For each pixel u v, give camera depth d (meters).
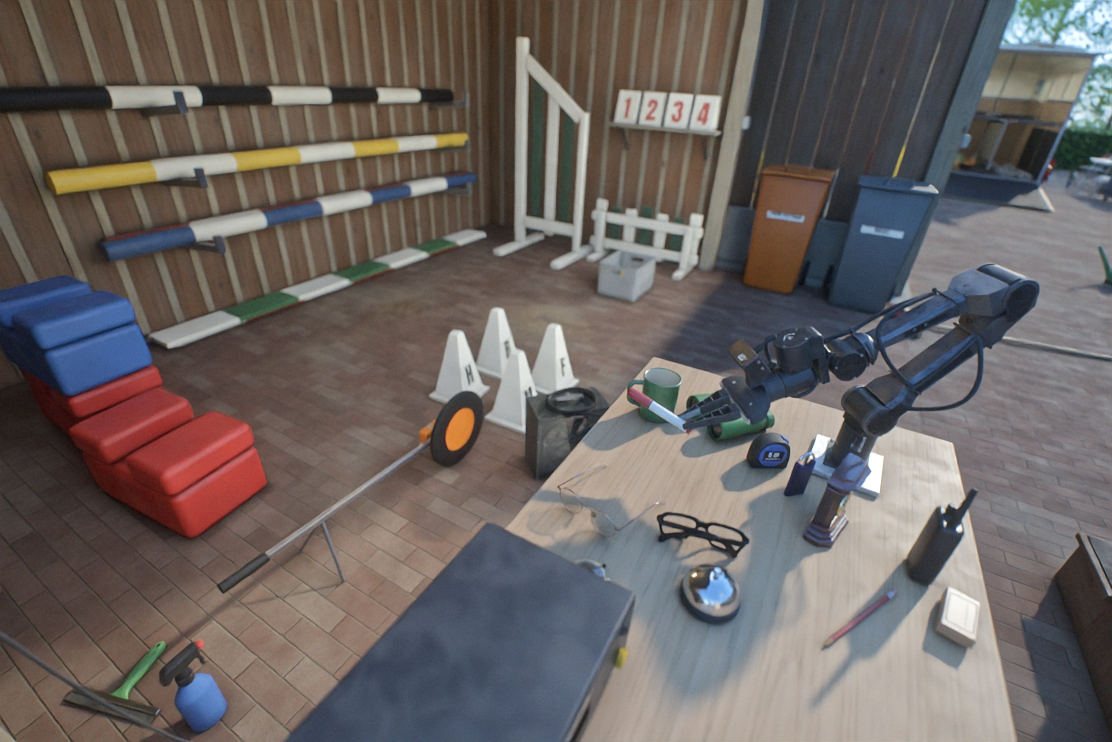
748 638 0.657
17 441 2.006
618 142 4.400
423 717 0.459
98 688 1.216
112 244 2.419
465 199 4.943
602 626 0.548
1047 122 8.890
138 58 2.420
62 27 2.150
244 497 1.766
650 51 3.965
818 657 0.637
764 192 3.678
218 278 3.092
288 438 2.122
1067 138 15.888
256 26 2.855
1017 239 6.254
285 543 1.399
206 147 2.818
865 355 0.826
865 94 3.671
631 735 0.550
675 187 4.321
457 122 4.535
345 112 3.527
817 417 1.126
